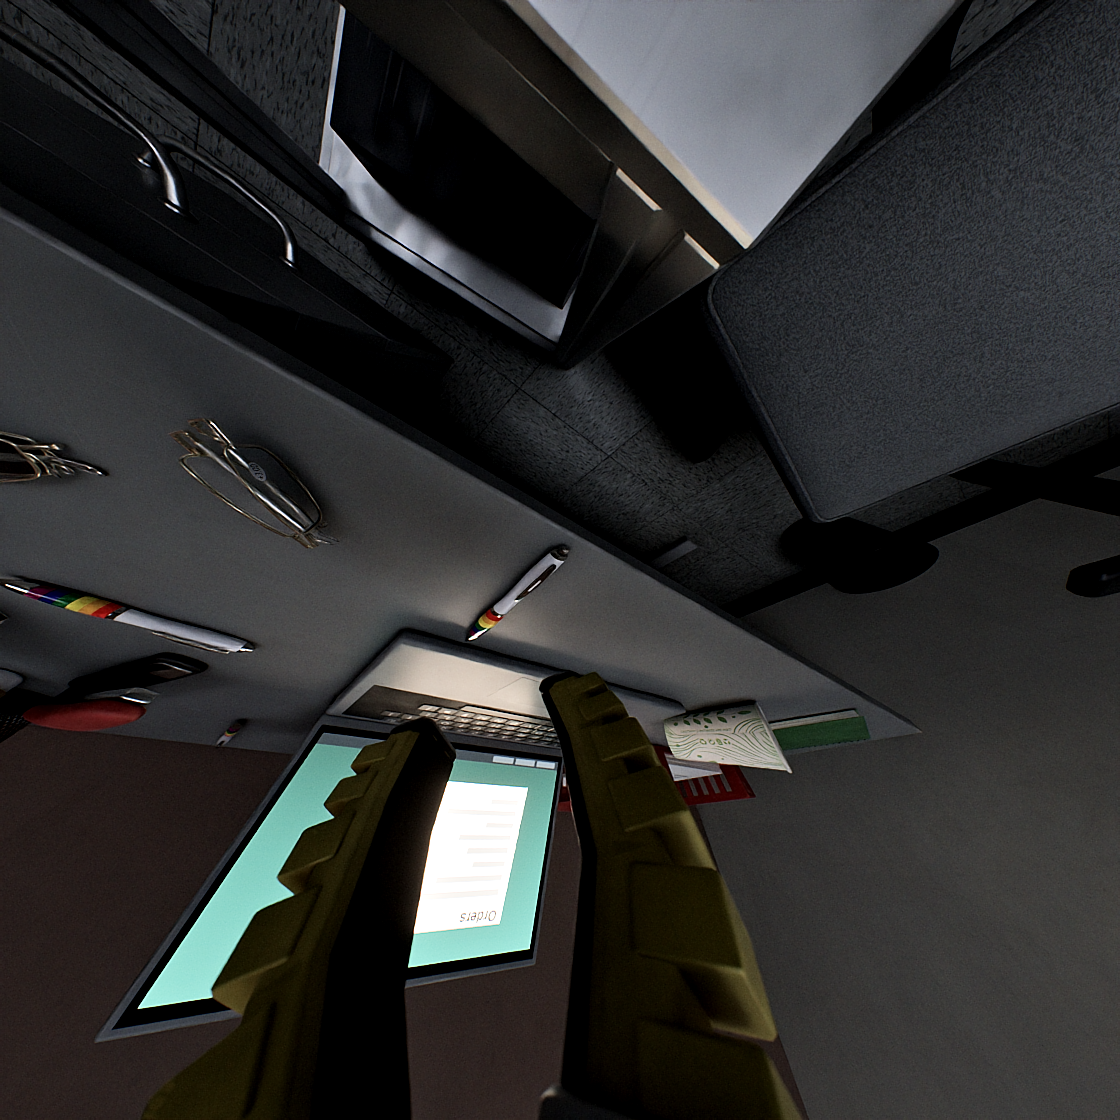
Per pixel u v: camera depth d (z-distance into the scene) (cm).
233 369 11.0
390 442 13.0
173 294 10.4
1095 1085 42.3
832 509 46.0
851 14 5.3
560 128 7.3
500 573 19.1
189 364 10.9
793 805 79.6
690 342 64.6
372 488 14.6
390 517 15.9
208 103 25.9
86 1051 27.4
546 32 5.4
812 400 34.6
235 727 36.3
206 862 37.8
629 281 13.7
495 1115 36.7
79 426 12.4
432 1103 35.0
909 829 65.3
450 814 33.3
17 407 11.8
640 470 85.8
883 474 41.2
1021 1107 44.3
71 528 16.0
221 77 25.7
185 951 21.5
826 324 29.3
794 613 109.8
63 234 9.1
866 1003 56.8
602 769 6.1
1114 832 51.4
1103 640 63.4
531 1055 41.5
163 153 22.3
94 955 30.4
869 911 62.5
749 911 73.5
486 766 37.7
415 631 23.7
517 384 69.8
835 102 5.9
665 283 10.9
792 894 70.7
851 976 59.5
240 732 40.7
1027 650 69.3
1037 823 56.3
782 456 40.5
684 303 60.1
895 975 56.6
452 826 32.9
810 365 31.9
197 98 25.2
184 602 20.6
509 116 7.9
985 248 25.7
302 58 41.2
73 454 13.2
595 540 18.5
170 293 10.3
